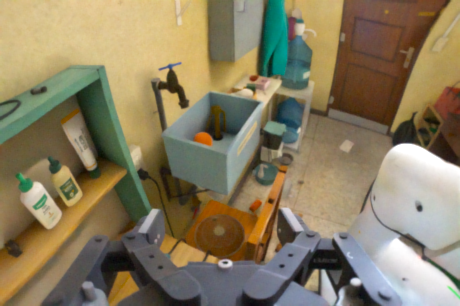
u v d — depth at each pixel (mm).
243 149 757
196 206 1133
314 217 1711
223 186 713
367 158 2191
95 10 400
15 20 280
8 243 316
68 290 68
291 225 132
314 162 2179
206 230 1171
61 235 362
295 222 135
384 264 457
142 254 93
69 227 378
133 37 539
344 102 2559
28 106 264
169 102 780
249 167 2068
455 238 176
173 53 716
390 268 444
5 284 285
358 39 2028
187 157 706
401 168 219
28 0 287
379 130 2514
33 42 310
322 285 643
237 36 862
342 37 2106
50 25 326
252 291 69
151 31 590
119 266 110
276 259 91
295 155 2264
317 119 2751
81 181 473
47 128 381
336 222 1655
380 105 2331
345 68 2307
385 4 1681
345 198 1826
